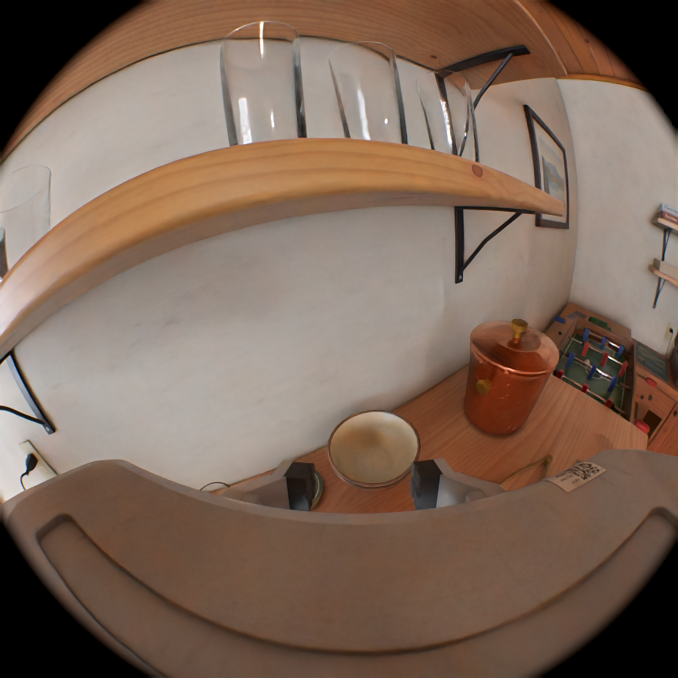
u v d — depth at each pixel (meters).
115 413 0.224
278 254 0.277
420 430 0.445
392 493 0.336
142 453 0.263
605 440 0.261
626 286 0.752
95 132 0.085
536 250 0.640
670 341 0.410
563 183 0.644
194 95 0.137
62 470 0.164
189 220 0.071
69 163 0.080
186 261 0.225
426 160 0.105
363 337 0.391
